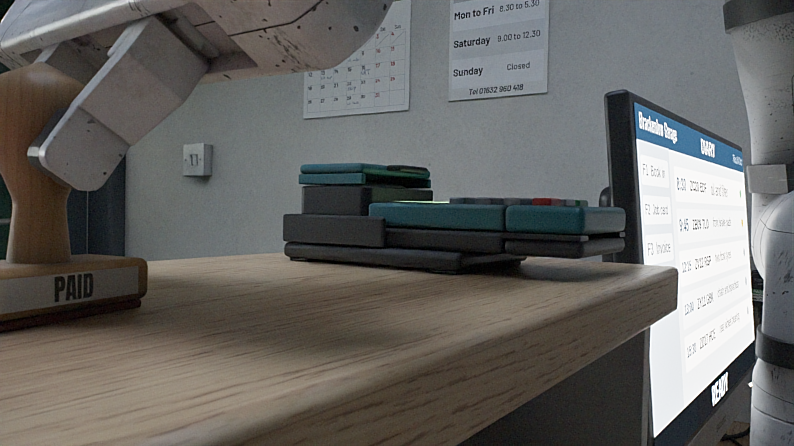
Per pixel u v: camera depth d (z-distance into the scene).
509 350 0.199
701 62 1.032
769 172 0.460
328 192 0.396
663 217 0.532
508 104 1.225
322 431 0.126
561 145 1.166
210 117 1.713
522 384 0.208
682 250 0.576
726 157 0.771
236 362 0.145
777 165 0.451
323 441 0.126
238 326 0.187
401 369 0.150
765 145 0.469
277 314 0.209
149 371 0.135
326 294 0.258
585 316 0.260
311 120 1.509
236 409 0.112
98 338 0.166
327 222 0.388
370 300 0.244
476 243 0.339
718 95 1.019
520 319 0.211
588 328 0.264
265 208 1.597
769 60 0.442
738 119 1.003
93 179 0.176
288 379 0.132
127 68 0.171
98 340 0.164
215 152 1.702
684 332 0.565
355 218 0.376
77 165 0.172
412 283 0.300
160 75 0.176
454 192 1.293
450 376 0.168
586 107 1.140
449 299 0.251
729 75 1.009
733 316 0.749
